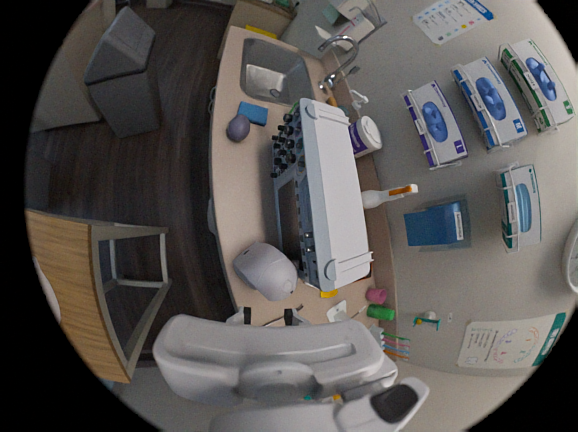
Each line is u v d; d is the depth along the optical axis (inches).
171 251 30.78
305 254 10.73
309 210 11.01
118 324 12.37
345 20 24.76
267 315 12.94
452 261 15.09
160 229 24.51
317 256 9.49
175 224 33.37
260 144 17.47
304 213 11.37
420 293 18.10
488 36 7.12
